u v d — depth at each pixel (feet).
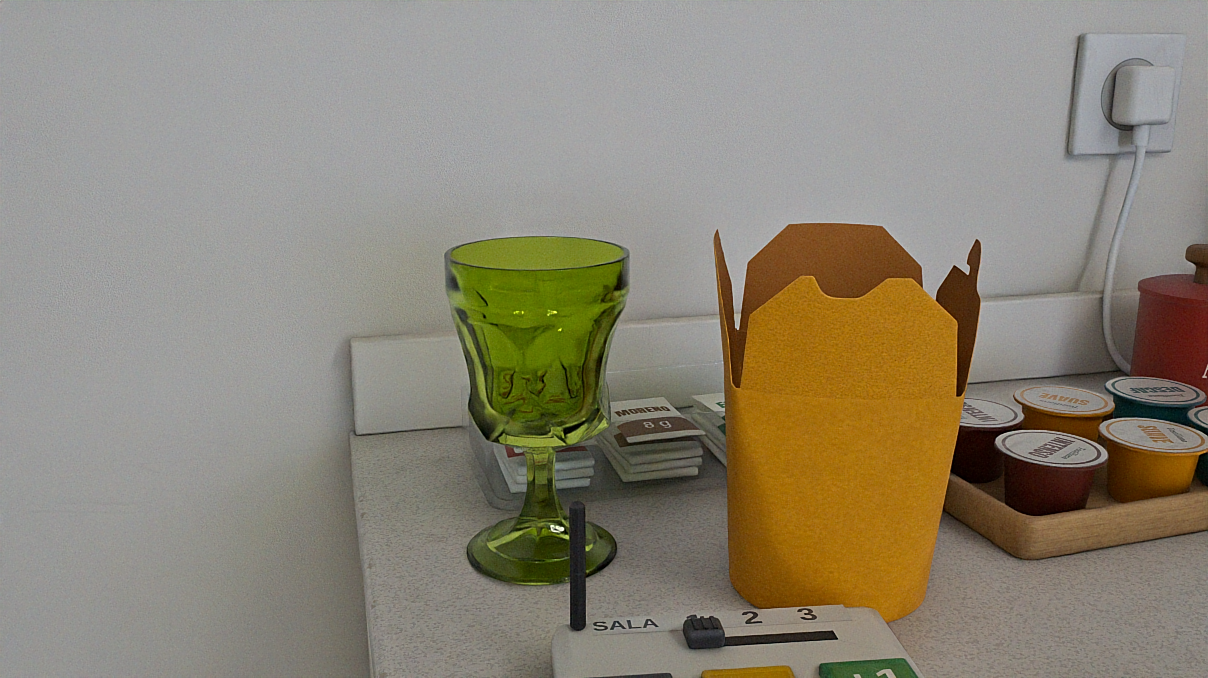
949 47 2.496
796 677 1.284
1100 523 1.757
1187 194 2.754
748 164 2.446
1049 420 2.037
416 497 1.982
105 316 2.190
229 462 2.323
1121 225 2.628
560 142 2.330
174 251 2.192
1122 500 1.899
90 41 2.063
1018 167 2.616
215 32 2.112
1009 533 1.749
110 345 2.206
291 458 2.354
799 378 1.440
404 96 2.228
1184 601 1.618
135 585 2.338
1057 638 1.519
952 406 1.438
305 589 2.435
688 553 1.768
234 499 2.346
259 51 2.140
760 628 1.390
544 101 2.300
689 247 2.460
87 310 2.179
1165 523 1.803
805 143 2.467
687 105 2.378
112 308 2.189
